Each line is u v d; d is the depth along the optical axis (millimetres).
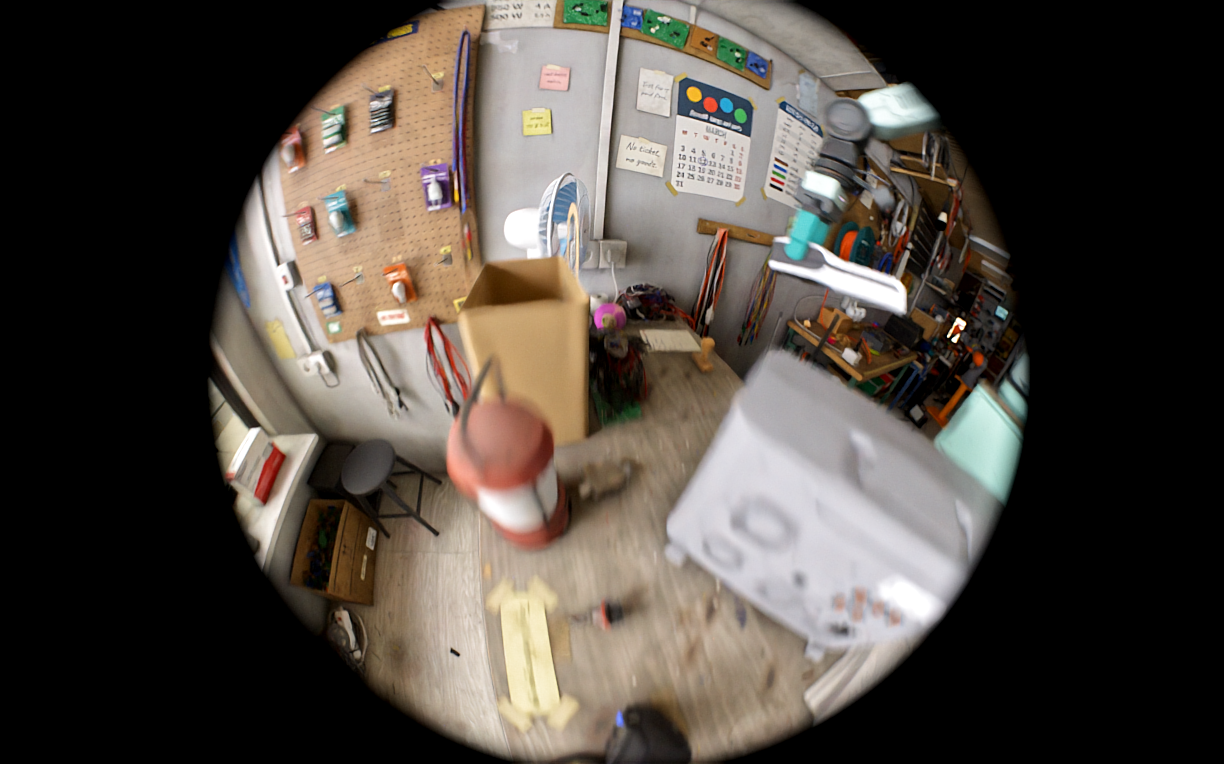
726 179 698
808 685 102
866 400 160
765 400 160
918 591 61
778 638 162
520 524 220
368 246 497
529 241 522
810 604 140
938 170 480
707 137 595
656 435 420
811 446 130
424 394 885
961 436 198
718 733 80
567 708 109
